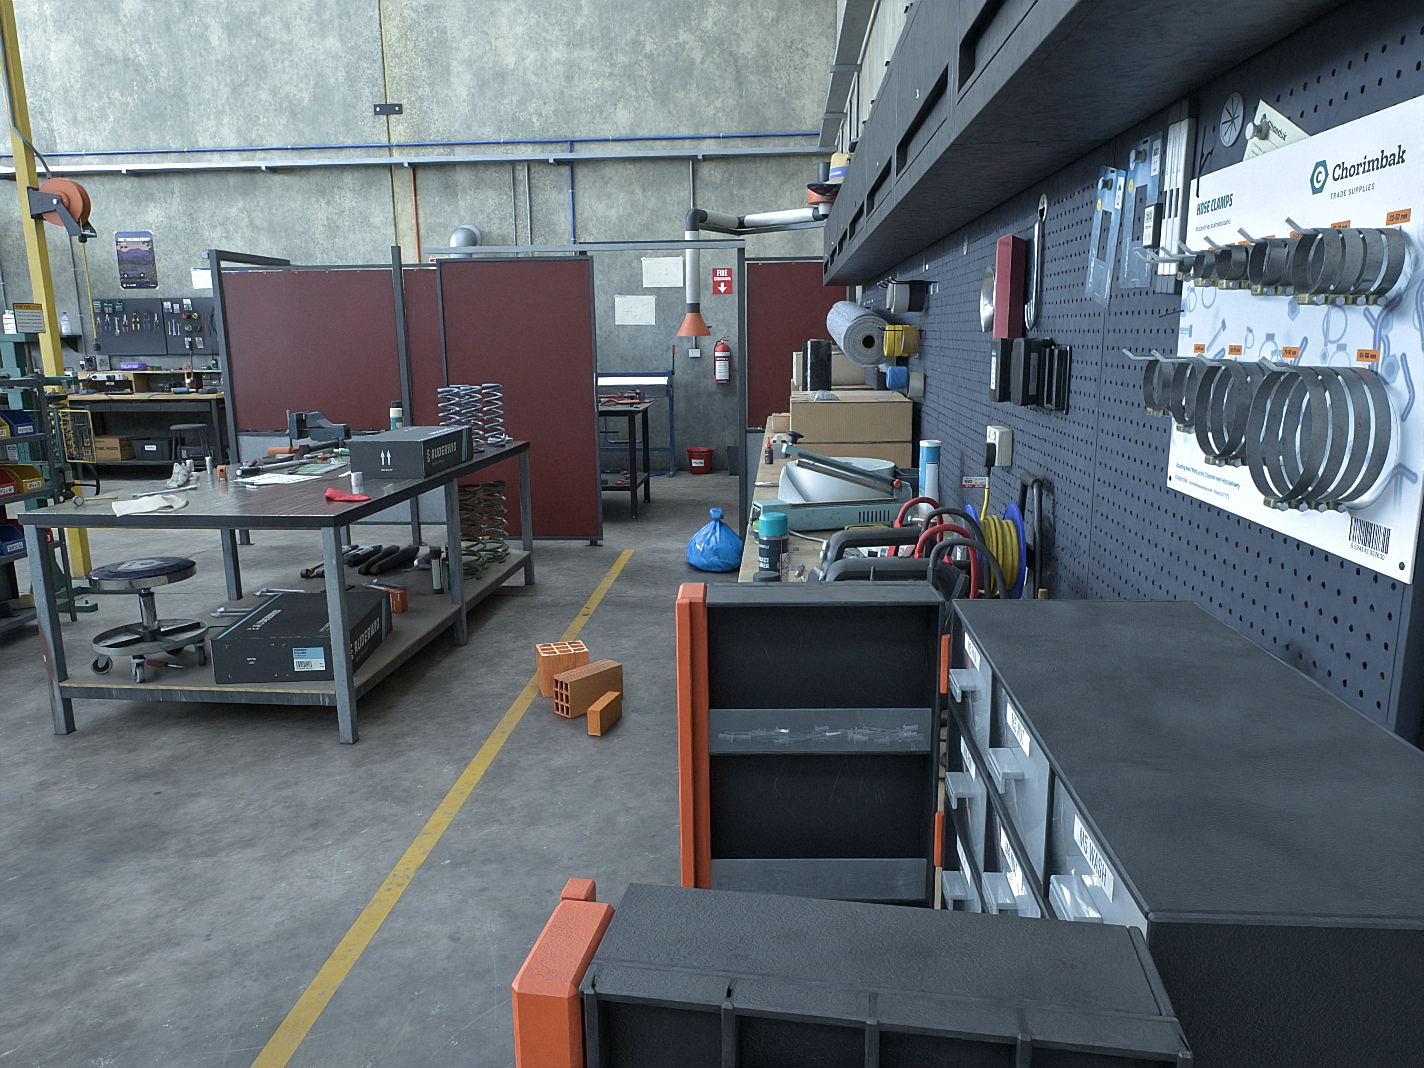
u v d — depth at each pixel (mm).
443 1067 2023
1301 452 881
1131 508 1387
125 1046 2095
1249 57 1037
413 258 10454
